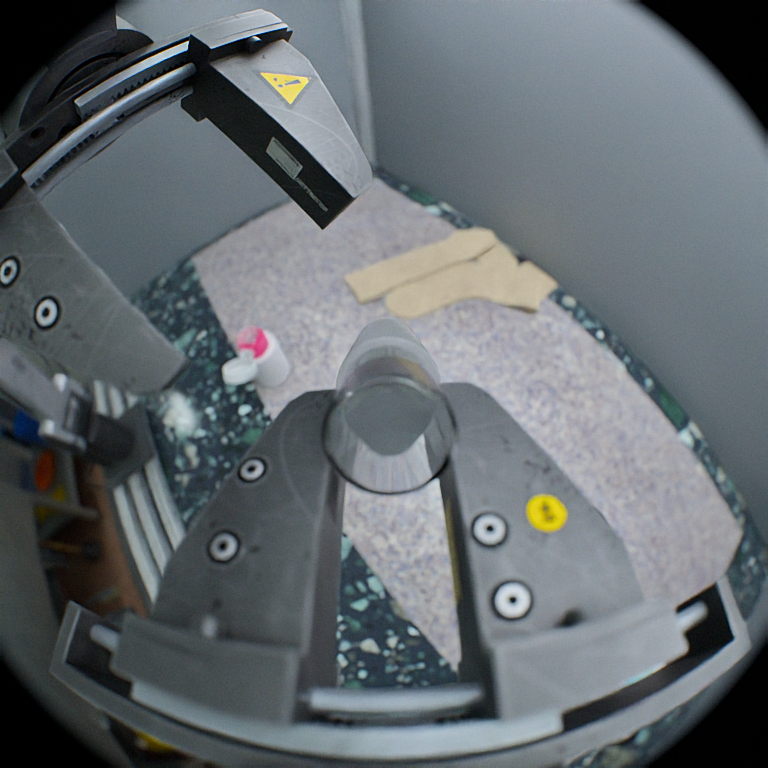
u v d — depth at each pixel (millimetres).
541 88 307
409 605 349
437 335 524
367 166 86
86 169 367
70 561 1091
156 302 633
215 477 442
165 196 547
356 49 475
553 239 505
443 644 320
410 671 306
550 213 473
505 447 72
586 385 463
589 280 488
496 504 60
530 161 431
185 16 240
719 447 359
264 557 54
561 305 539
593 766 165
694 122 160
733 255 219
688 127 172
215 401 501
